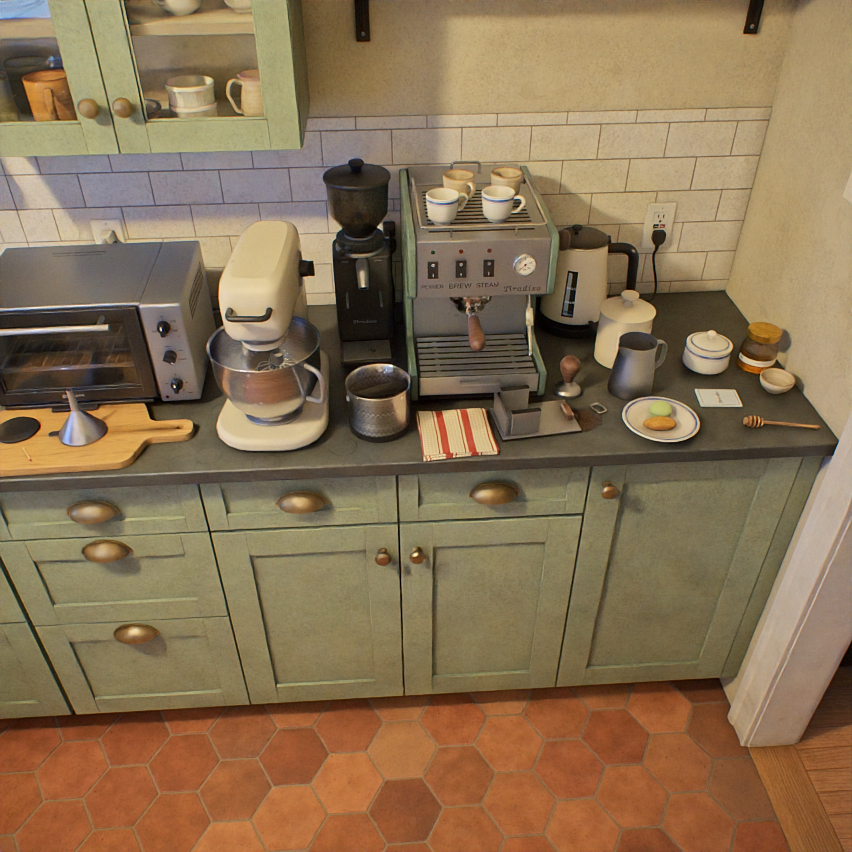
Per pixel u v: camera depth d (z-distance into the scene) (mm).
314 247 1923
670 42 1697
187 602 1789
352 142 1775
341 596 1820
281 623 1865
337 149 1783
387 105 1740
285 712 2142
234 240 1900
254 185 1821
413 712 2141
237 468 1520
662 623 1955
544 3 1636
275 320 1403
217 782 1989
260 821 1912
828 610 1725
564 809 1931
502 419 1585
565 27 1666
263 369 1531
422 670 1998
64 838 1882
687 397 1696
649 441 1578
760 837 1876
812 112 1628
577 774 2001
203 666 1947
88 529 1633
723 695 2177
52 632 1823
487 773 2004
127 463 1521
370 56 1677
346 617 1867
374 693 2046
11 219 1835
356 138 1771
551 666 2022
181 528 1648
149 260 1670
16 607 1764
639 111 1773
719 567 1840
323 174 1662
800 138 1678
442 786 1978
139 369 1601
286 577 1770
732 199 1914
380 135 1770
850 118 1501
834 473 1570
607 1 1641
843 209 1536
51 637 1833
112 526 1632
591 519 1706
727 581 1860
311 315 1978
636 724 2109
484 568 1792
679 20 1671
